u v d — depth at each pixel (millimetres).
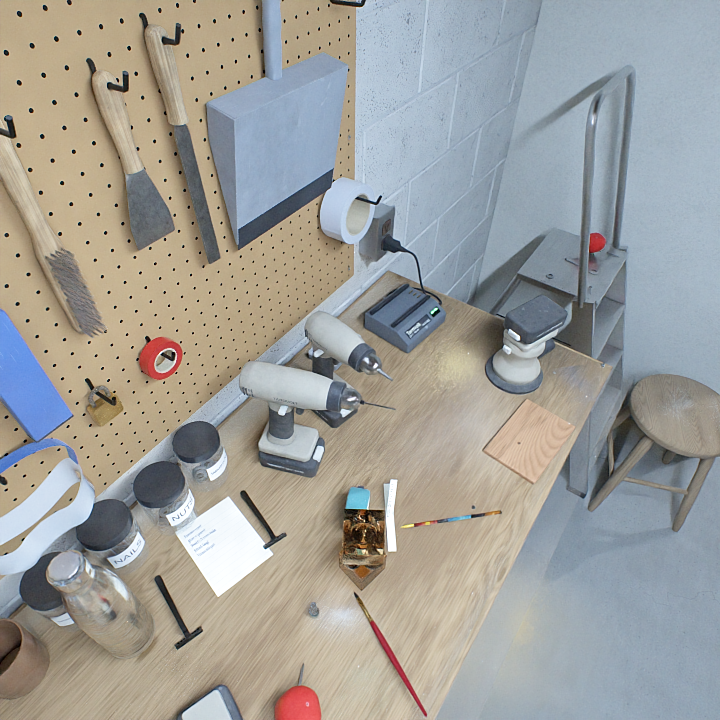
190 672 765
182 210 732
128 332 747
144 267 721
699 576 1779
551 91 1639
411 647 792
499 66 1466
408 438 1047
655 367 2007
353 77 917
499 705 1518
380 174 1184
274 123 733
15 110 511
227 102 682
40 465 721
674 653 1618
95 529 791
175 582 850
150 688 751
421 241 1545
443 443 1041
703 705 1528
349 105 942
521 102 1709
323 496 958
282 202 862
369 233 1195
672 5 1356
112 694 745
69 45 526
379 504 949
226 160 718
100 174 611
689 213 1622
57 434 721
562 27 1522
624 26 1438
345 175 1027
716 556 1827
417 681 762
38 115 530
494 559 885
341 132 957
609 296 1836
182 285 794
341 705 740
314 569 868
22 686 721
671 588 1751
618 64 1498
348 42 867
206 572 861
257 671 767
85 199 609
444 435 1054
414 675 767
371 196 1028
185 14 612
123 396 793
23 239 570
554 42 1556
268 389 833
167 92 607
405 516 934
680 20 1365
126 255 688
